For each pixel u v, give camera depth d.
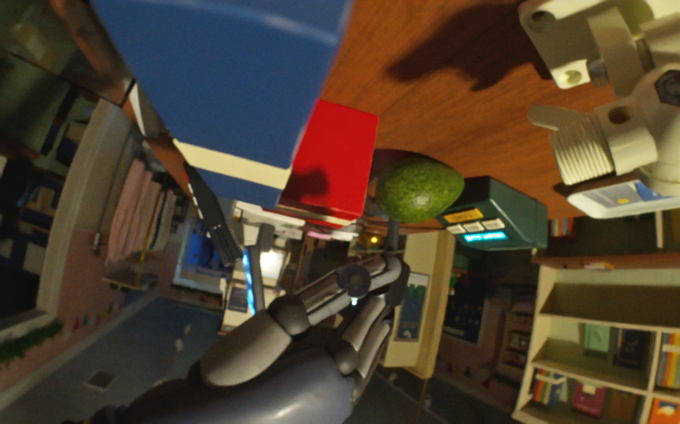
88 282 2.263
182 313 4.858
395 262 0.131
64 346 1.790
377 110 0.212
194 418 0.074
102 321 2.696
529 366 1.145
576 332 1.096
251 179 0.103
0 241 1.897
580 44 0.090
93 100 2.033
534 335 1.180
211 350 0.096
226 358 0.090
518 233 0.281
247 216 0.609
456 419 2.616
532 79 0.133
